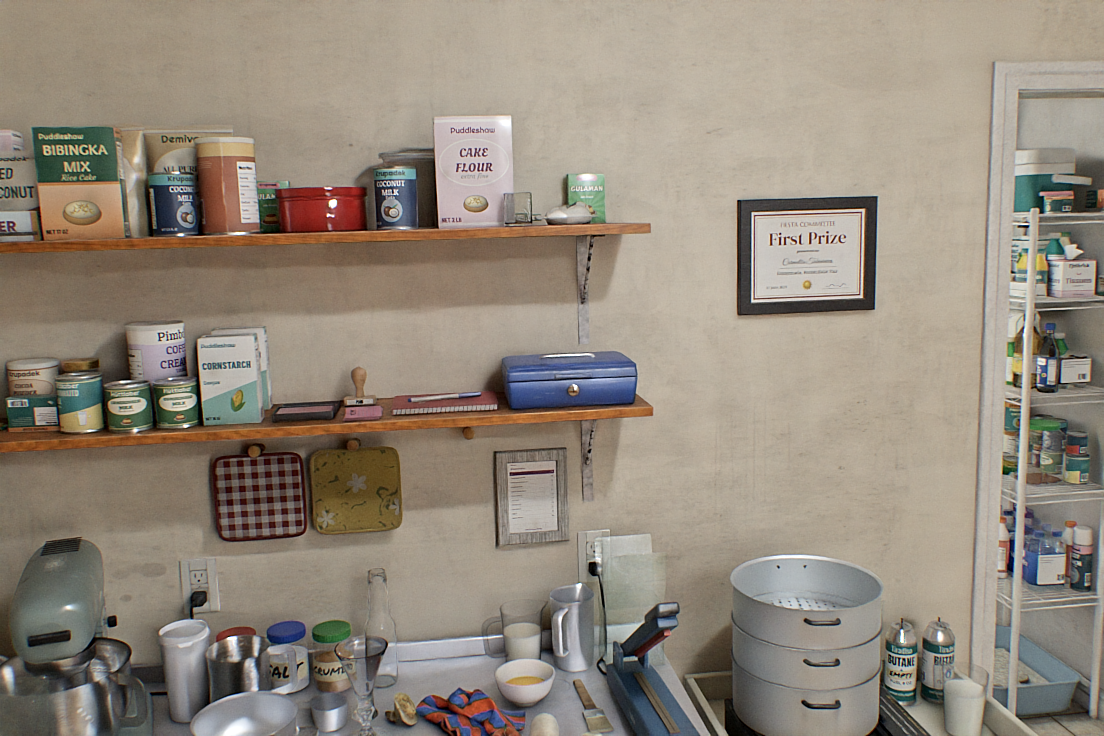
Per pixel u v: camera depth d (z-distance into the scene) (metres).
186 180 1.704
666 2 1.939
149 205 1.760
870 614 1.732
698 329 2.048
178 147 1.772
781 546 2.147
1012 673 3.374
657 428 2.068
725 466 2.101
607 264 2.001
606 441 2.057
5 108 1.806
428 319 1.969
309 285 1.927
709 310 2.045
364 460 1.948
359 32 1.870
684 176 1.995
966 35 2.031
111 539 1.949
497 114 1.927
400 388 1.982
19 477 1.907
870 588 1.860
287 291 1.923
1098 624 3.390
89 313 1.880
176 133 1.782
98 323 1.885
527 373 1.803
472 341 1.987
